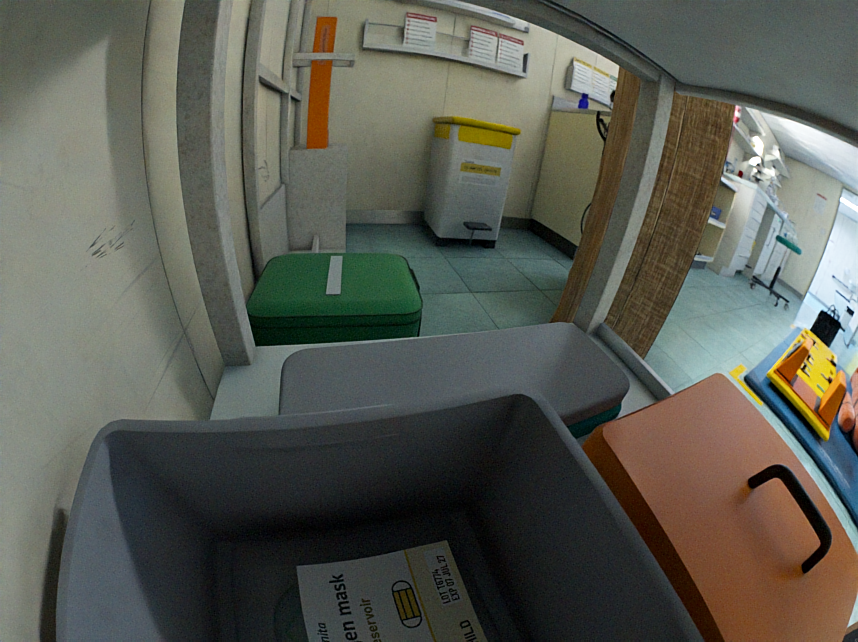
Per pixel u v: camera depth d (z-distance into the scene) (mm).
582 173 1315
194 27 148
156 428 115
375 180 1462
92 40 71
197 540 155
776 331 1173
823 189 1648
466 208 1297
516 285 1146
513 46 1179
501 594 172
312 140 968
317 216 1069
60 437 89
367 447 162
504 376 318
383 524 222
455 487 225
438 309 939
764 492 120
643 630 66
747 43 95
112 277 170
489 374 319
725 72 166
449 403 166
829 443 370
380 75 1175
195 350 335
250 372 351
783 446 154
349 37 1032
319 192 1023
